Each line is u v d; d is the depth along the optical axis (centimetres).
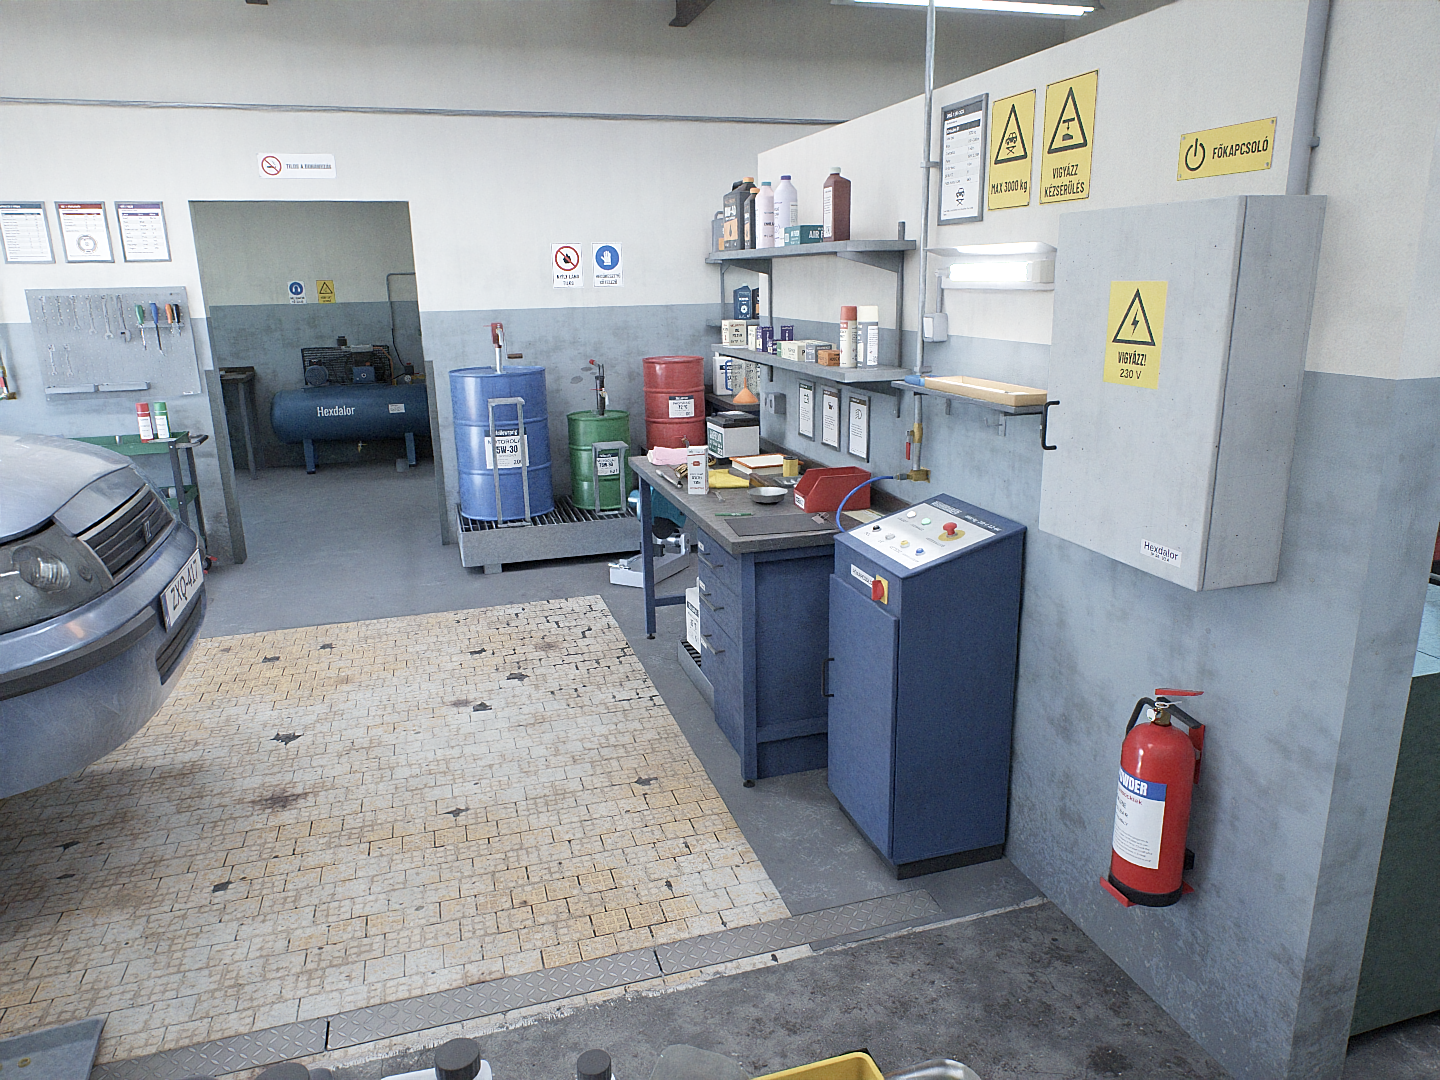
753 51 629.7
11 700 226.7
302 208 889.6
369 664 449.0
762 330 395.5
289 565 608.2
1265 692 193.3
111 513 339.5
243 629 497.2
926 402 312.7
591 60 602.8
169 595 283.3
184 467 591.4
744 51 628.0
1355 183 164.9
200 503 592.6
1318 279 173.3
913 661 263.8
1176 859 209.6
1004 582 266.2
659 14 607.8
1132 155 214.4
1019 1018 229.3
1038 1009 232.1
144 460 584.2
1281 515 184.5
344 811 324.6
